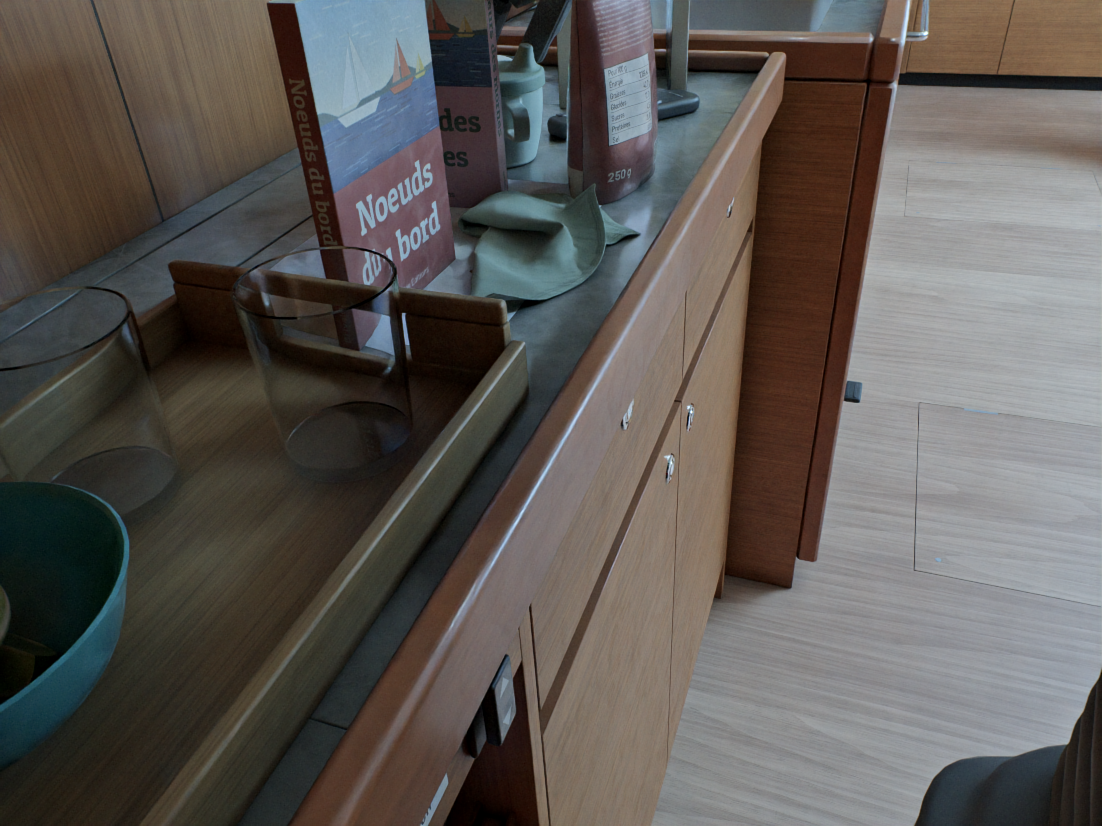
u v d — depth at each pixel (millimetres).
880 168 1133
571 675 597
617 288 608
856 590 1569
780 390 1361
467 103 693
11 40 605
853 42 1063
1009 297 2433
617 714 781
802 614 1529
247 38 822
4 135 610
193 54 762
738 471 1475
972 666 1422
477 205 692
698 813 1239
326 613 326
